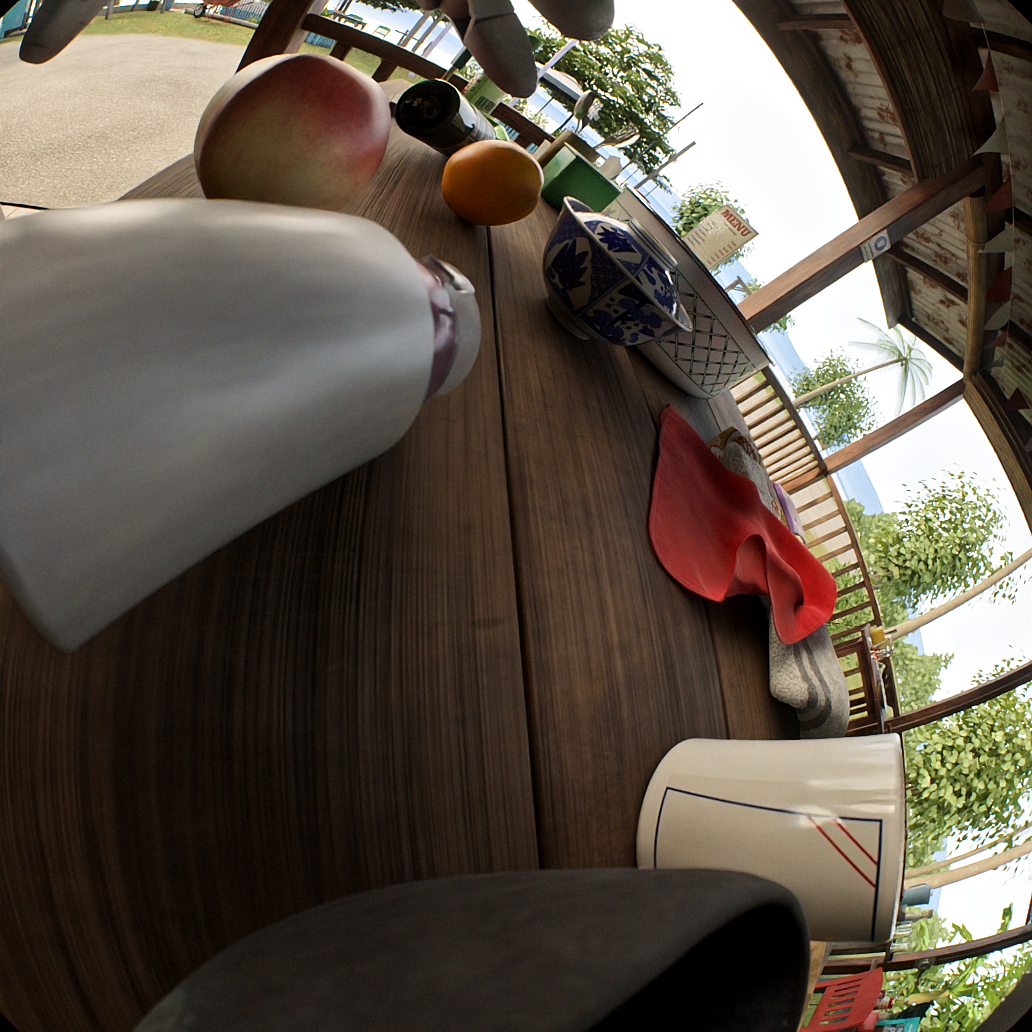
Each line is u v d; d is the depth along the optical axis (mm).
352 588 94
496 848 83
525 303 223
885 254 1482
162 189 87
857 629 1842
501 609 120
